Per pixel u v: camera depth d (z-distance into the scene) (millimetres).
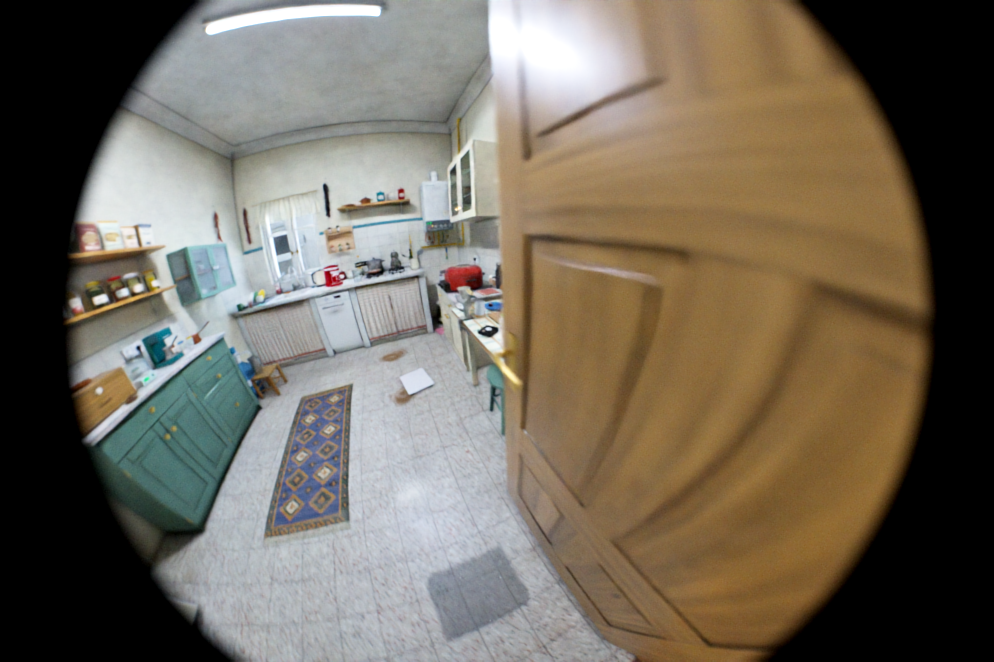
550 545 552
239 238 1528
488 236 2136
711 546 99
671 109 103
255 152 1271
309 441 1111
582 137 200
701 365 142
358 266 2394
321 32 450
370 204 2227
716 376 129
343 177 2062
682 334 158
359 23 508
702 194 113
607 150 178
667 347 180
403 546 636
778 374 79
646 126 130
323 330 2124
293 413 1330
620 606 210
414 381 1865
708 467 128
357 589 389
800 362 66
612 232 209
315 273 2133
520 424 577
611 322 242
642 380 214
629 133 148
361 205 2170
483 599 443
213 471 497
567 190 252
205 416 606
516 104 281
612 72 129
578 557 375
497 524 785
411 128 2194
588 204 228
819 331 53
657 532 178
